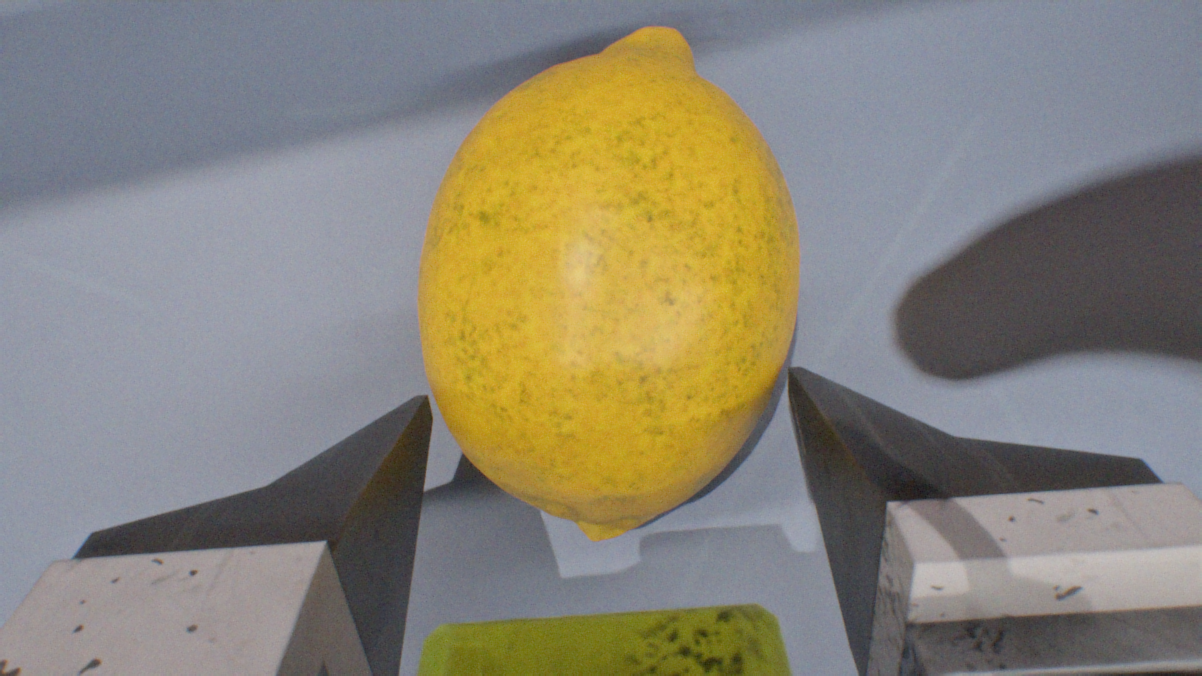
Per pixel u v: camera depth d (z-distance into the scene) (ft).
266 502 0.414
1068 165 0.710
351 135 0.664
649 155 0.457
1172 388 0.719
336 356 0.665
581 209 0.448
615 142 0.456
